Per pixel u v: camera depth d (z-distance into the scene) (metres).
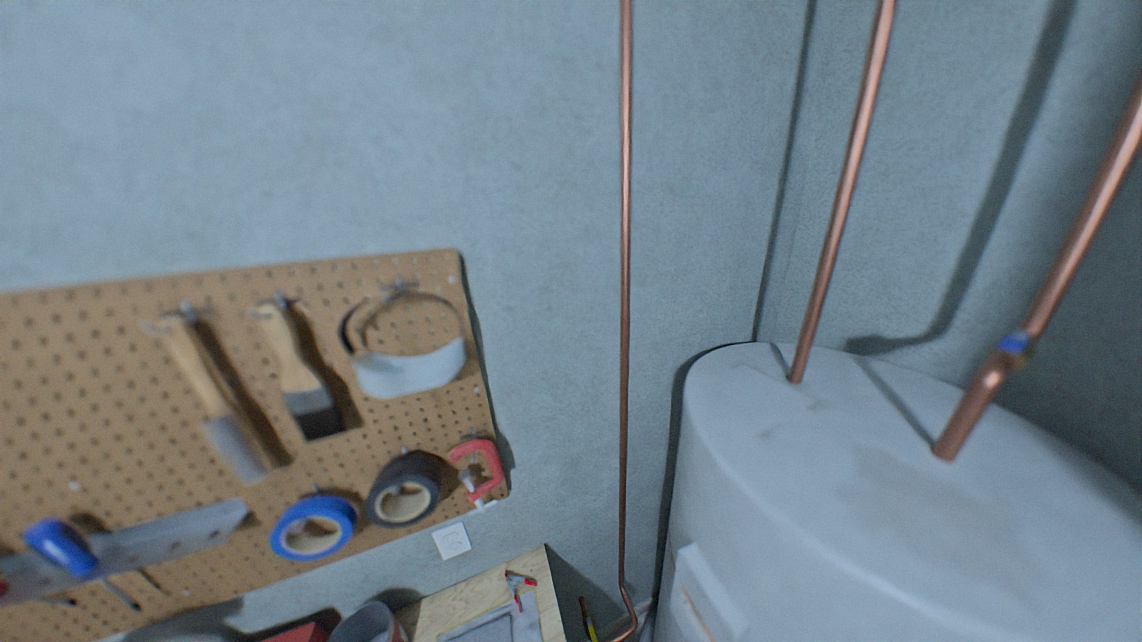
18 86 0.224
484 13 0.358
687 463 0.477
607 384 0.660
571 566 0.847
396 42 0.333
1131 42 0.306
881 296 0.616
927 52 0.482
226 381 0.348
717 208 0.628
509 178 0.435
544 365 0.571
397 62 0.339
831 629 0.269
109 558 0.328
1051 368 0.412
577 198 0.490
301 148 0.328
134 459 0.329
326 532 0.470
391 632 0.503
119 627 0.373
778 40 0.555
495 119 0.403
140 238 0.292
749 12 0.509
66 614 0.340
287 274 0.342
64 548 0.291
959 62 0.450
